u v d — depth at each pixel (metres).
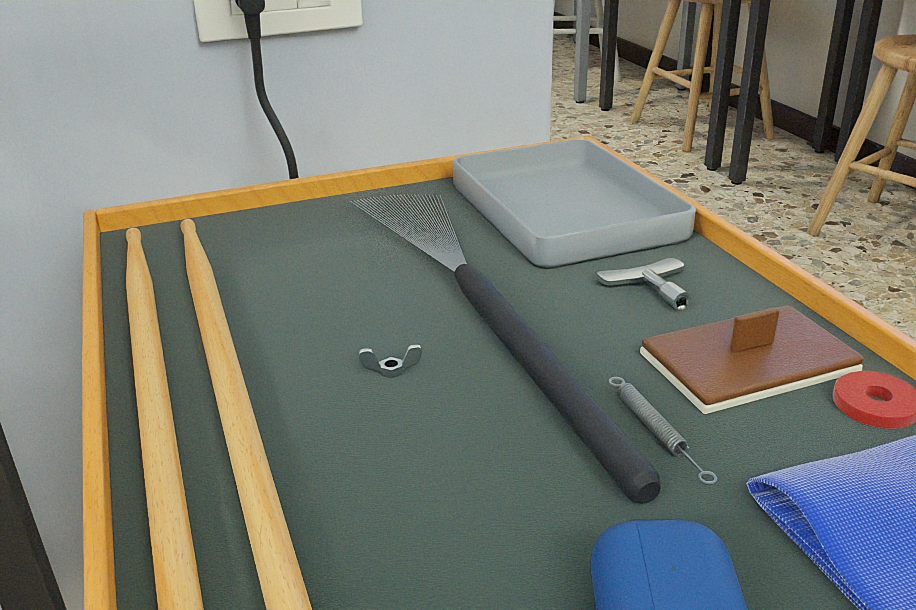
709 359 0.413
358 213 0.594
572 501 0.343
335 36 0.645
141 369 0.406
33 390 0.686
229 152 0.656
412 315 0.472
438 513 0.338
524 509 0.339
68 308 0.666
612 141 2.719
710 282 0.499
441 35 0.673
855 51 2.359
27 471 0.716
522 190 0.616
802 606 0.294
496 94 0.712
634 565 0.281
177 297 0.495
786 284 0.486
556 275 0.509
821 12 2.554
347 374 0.423
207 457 0.370
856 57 2.360
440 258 0.514
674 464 0.361
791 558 0.314
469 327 0.460
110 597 0.290
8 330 0.657
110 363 0.436
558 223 0.566
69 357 0.684
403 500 0.345
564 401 0.381
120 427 0.389
